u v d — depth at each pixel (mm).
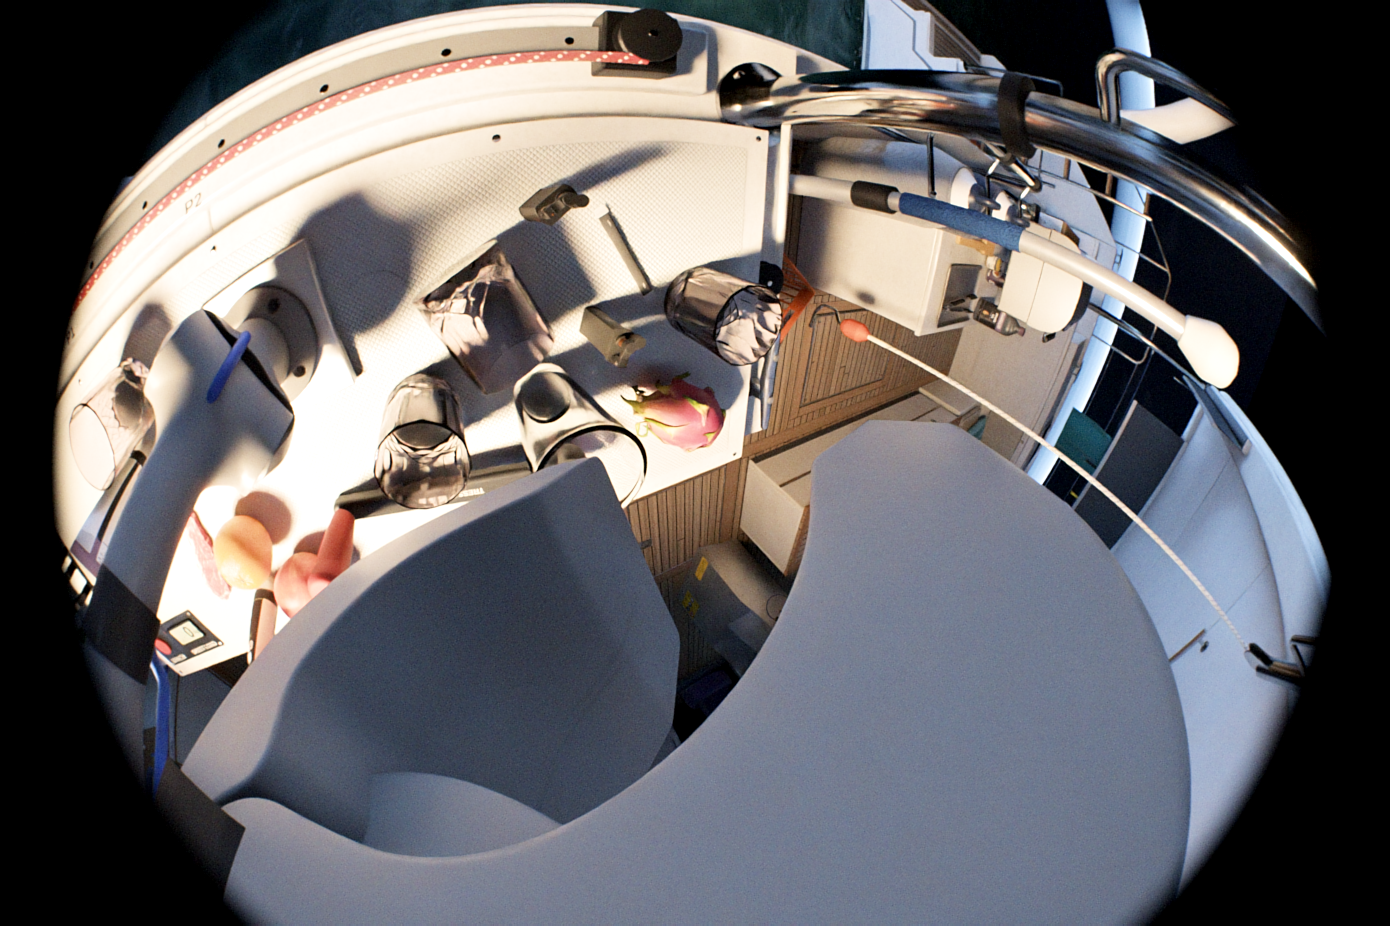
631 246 340
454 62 136
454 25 129
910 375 2596
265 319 157
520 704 53
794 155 1165
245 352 135
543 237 291
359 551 339
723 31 251
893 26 1220
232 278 133
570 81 219
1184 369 1143
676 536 2128
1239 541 397
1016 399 2507
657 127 275
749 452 2053
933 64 1224
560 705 61
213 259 109
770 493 2012
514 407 372
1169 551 366
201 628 198
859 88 208
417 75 127
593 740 66
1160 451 1445
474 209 243
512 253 285
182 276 89
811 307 1691
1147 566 1182
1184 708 337
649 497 1839
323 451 266
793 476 1992
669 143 290
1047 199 2021
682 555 2267
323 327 208
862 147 591
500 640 52
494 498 62
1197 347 116
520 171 244
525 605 57
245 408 121
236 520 200
